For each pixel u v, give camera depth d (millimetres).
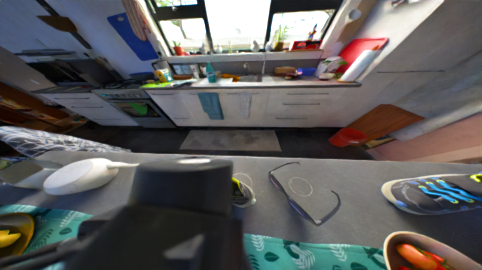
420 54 736
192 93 1088
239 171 331
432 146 872
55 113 2129
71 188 251
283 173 321
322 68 1091
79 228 93
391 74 860
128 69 1382
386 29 757
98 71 1259
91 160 300
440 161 825
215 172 54
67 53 1141
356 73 861
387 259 164
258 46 1079
